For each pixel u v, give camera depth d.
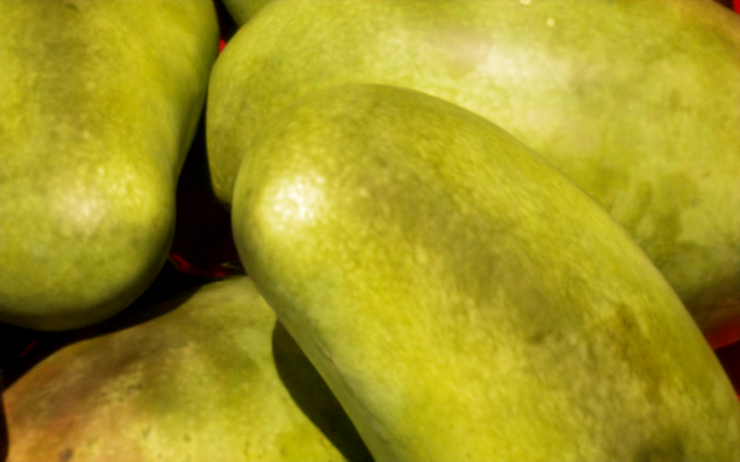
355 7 0.407
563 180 0.369
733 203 0.399
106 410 0.357
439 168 0.346
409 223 0.339
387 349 0.341
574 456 0.349
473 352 0.343
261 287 0.341
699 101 0.397
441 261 0.341
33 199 0.364
